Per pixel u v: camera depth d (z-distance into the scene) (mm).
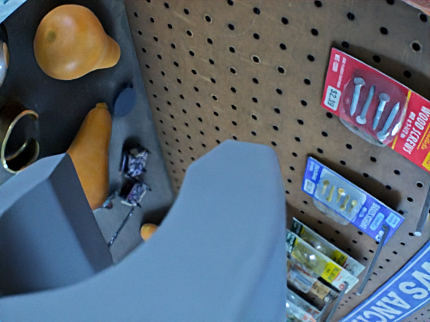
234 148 114
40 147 369
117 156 496
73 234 121
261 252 67
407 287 409
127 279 64
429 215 305
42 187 106
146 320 56
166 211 701
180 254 68
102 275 65
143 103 491
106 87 417
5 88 295
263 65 319
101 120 395
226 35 320
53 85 347
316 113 319
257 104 362
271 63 311
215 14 309
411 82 231
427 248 333
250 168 100
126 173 505
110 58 347
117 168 508
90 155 384
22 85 312
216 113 419
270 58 307
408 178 295
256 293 61
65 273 115
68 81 363
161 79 442
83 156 381
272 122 367
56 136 383
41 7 286
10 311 56
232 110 396
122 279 64
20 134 336
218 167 101
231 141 120
